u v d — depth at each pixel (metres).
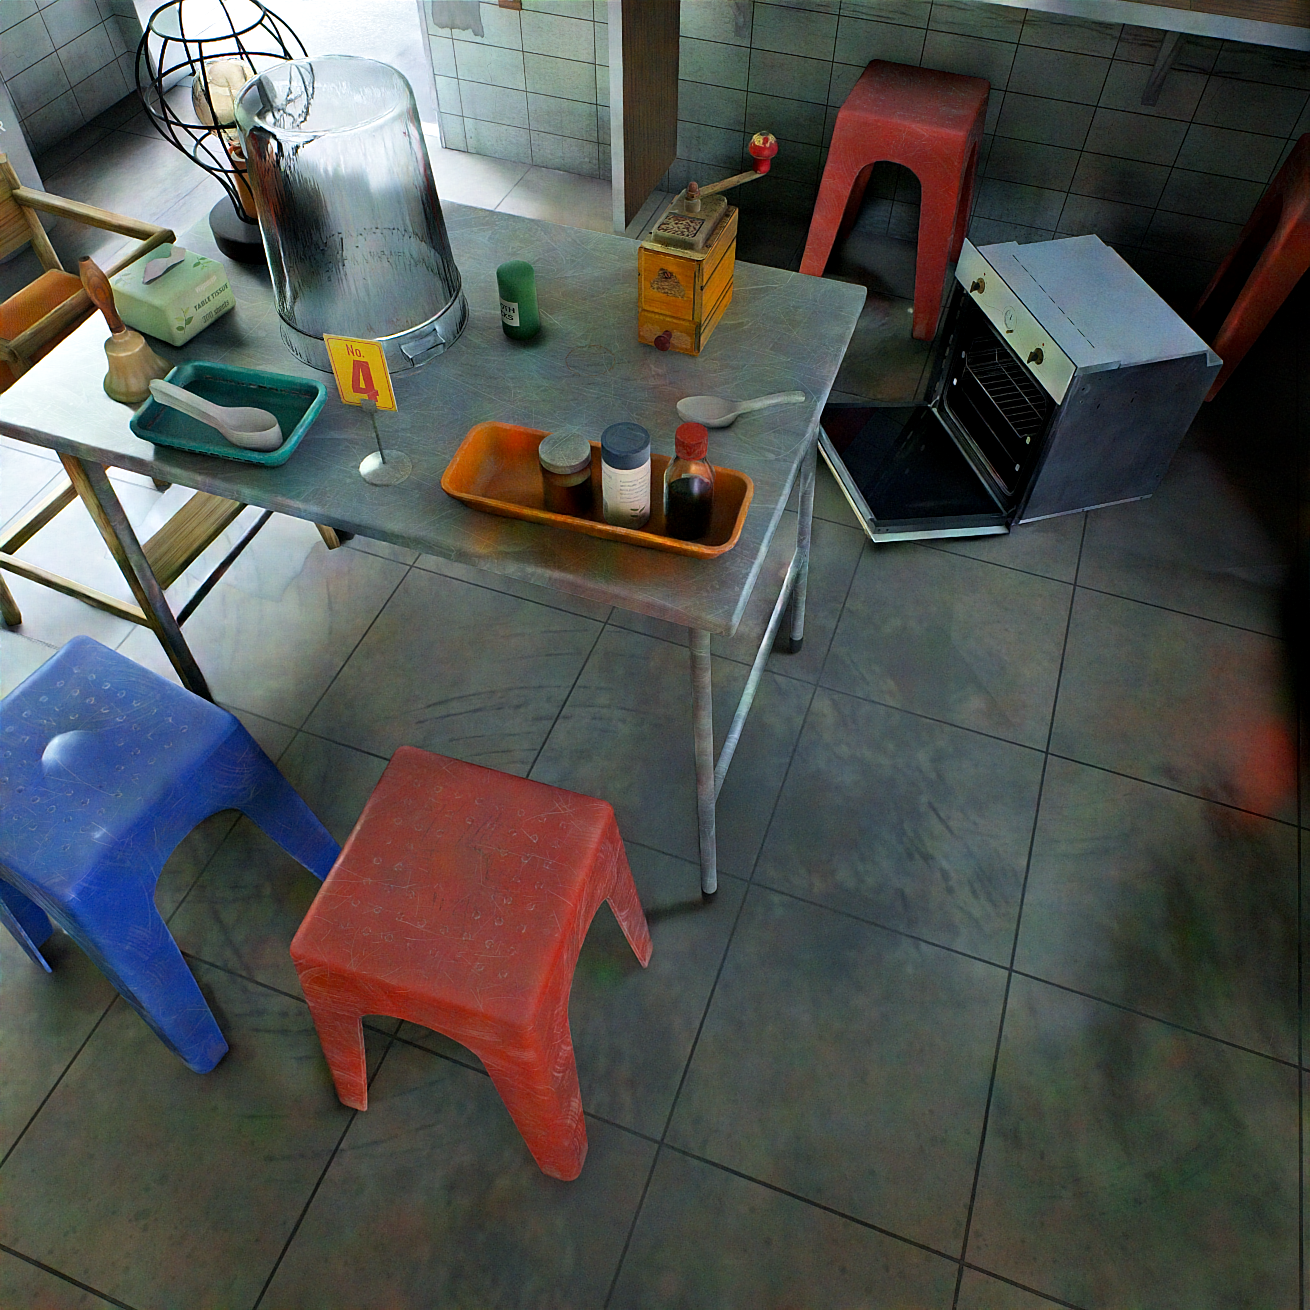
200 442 1.134
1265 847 1.684
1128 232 2.526
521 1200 1.367
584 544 1.089
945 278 2.404
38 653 1.899
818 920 1.603
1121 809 1.724
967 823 1.706
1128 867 1.661
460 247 1.418
